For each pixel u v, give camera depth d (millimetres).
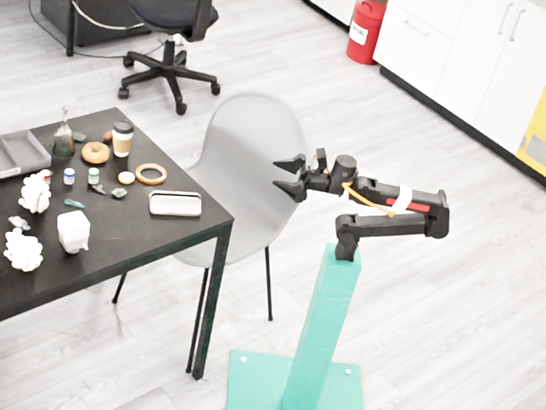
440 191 2437
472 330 3477
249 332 3244
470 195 4239
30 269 2224
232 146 3094
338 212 3934
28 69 4408
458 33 4475
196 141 4174
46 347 3010
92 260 2333
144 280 3359
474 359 3349
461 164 4449
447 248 3871
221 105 3074
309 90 4765
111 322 3157
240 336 3219
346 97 4779
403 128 4628
